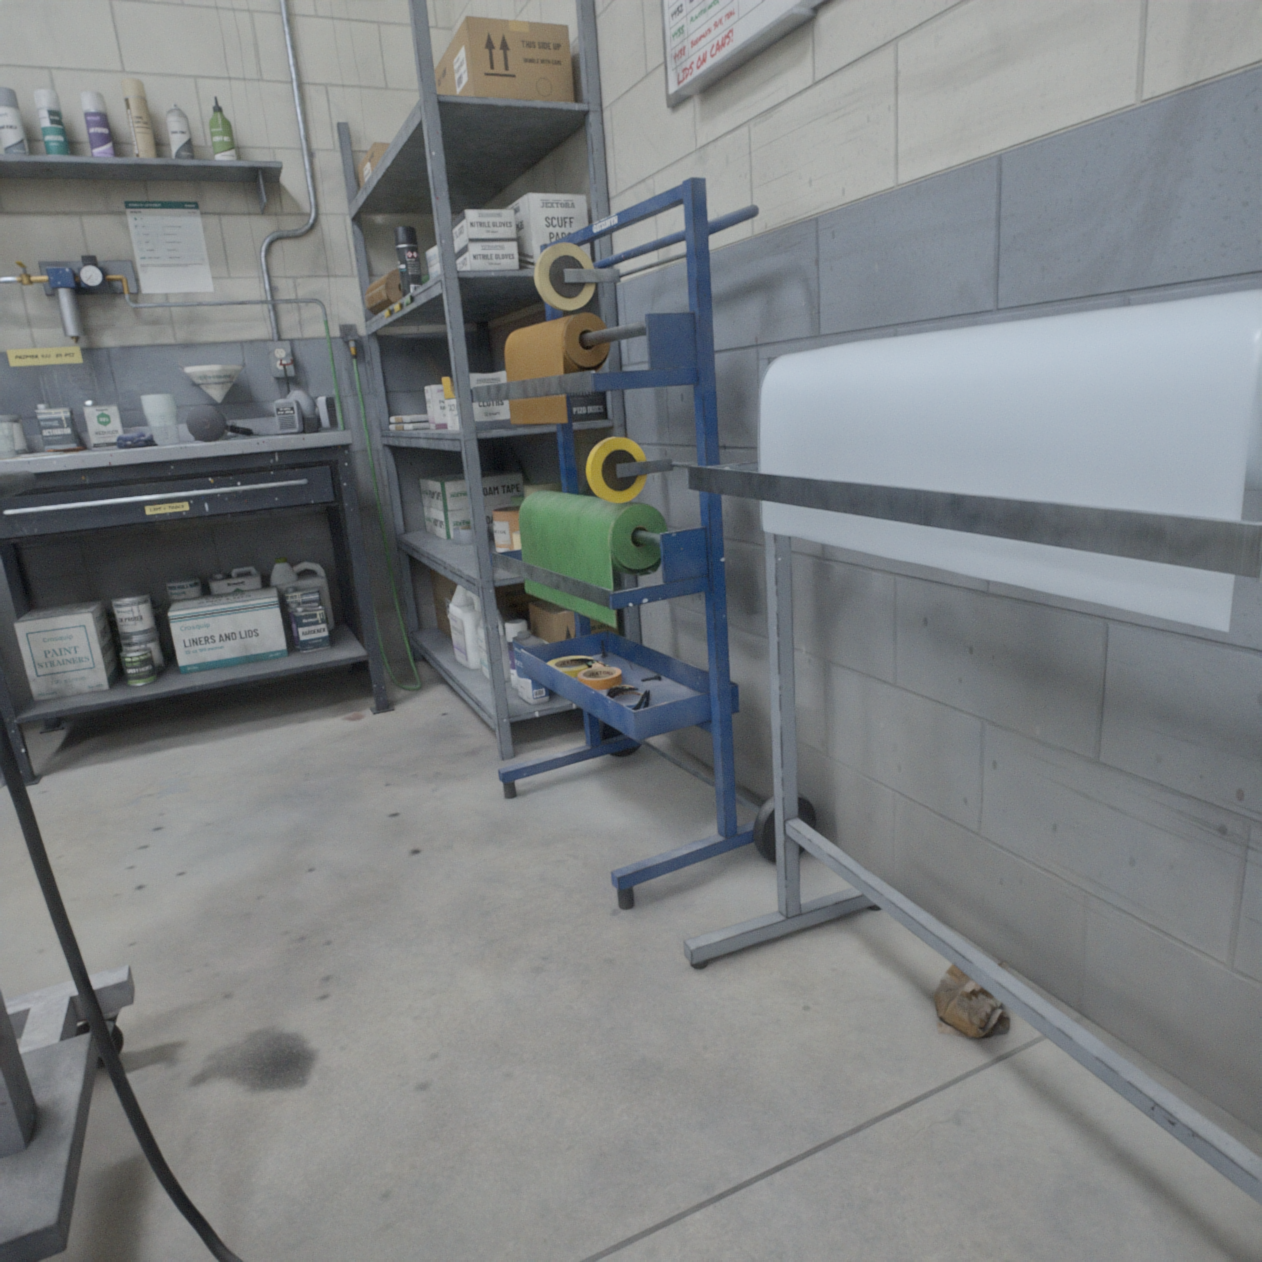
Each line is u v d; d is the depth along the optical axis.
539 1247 1.023
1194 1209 1.006
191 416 2.509
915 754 1.560
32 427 2.839
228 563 3.168
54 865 2.031
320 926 1.708
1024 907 1.389
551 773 2.331
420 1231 1.054
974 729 1.420
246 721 2.920
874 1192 1.060
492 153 2.481
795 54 1.521
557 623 2.519
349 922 1.714
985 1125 1.143
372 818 2.149
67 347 2.834
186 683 2.684
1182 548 0.604
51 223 2.752
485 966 1.548
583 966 1.528
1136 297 1.053
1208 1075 1.146
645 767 2.324
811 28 1.473
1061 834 1.297
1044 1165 1.078
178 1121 1.250
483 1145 1.172
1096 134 1.061
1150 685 1.126
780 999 1.408
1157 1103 0.870
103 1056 0.923
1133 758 1.167
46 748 2.807
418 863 1.919
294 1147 1.191
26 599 2.870
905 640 1.532
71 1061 1.106
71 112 2.716
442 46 3.118
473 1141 1.179
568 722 2.690
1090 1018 1.307
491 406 2.433
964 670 1.417
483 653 2.760
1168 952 1.169
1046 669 1.270
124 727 2.952
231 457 2.573
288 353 3.064
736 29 1.633
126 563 3.031
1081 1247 0.974
